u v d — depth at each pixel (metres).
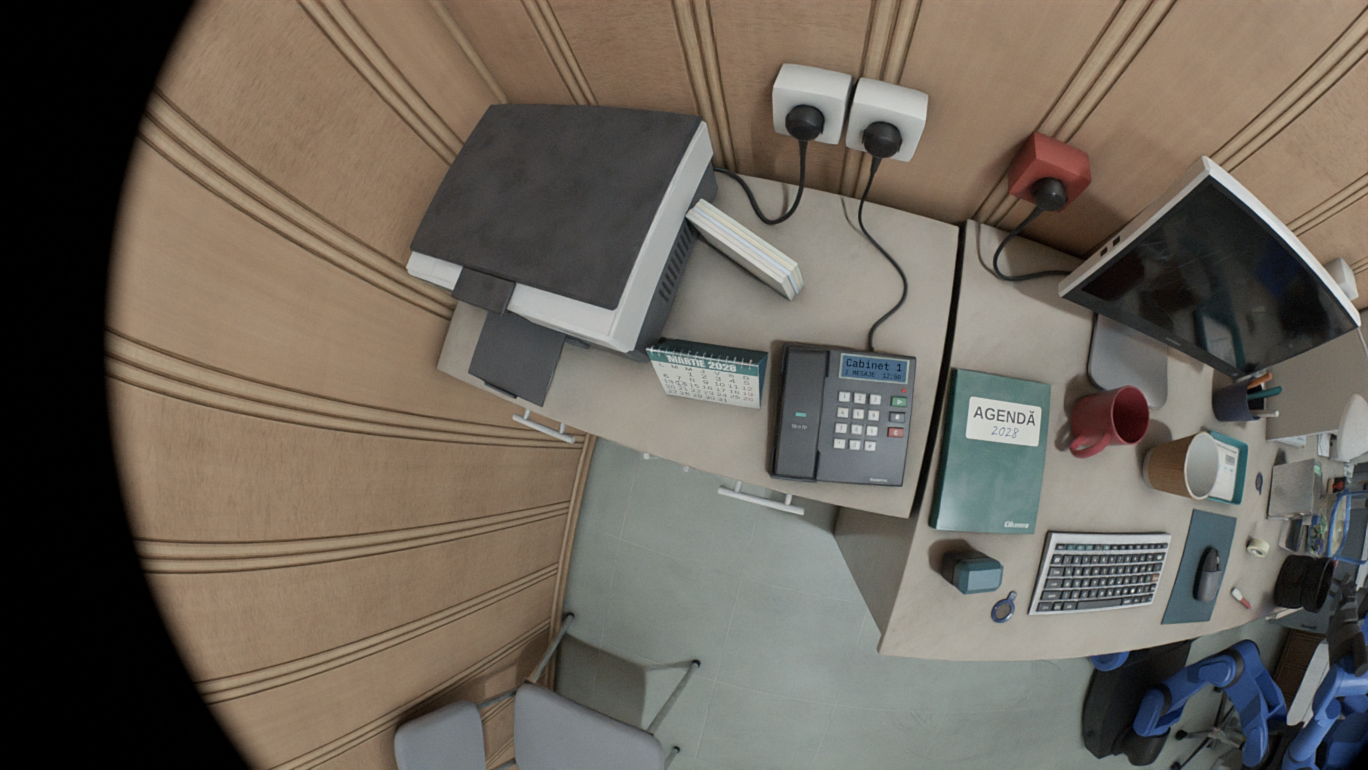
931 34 0.338
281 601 0.179
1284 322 0.306
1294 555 0.440
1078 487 0.521
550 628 1.034
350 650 0.285
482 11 0.344
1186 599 0.461
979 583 0.417
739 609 1.136
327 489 0.316
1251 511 0.496
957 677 1.075
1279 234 0.224
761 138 0.575
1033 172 0.428
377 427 0.426
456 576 0.616
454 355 0.549
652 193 0.428
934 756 0.985
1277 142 0.225
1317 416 0.391
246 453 0.177
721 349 0.522
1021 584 0.488
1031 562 0.496
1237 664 0.514
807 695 1.063
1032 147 0.415
